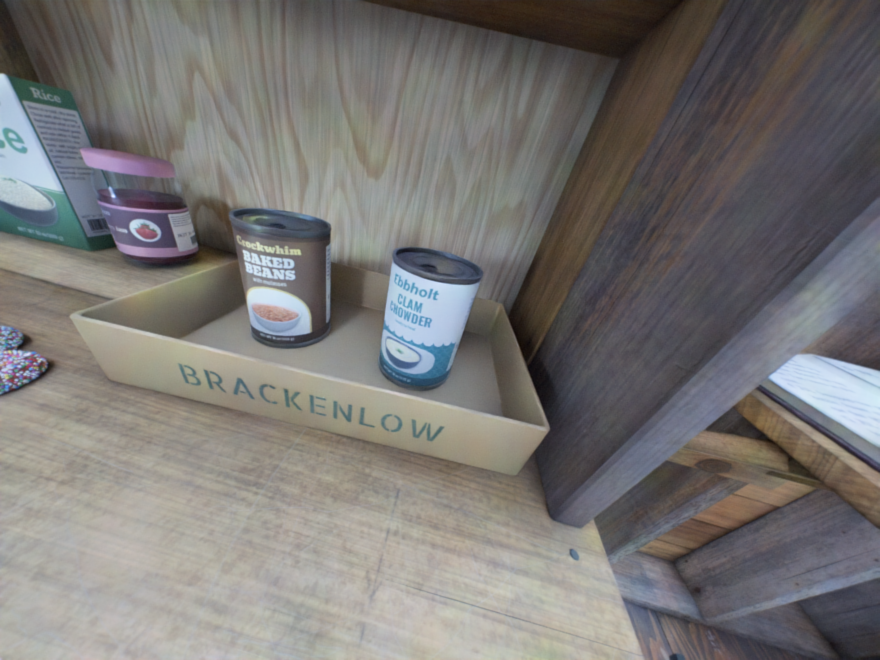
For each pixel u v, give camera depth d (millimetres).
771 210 89
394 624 111
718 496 522
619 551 686
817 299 78
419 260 210
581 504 149
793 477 413
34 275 261
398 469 170
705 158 121
